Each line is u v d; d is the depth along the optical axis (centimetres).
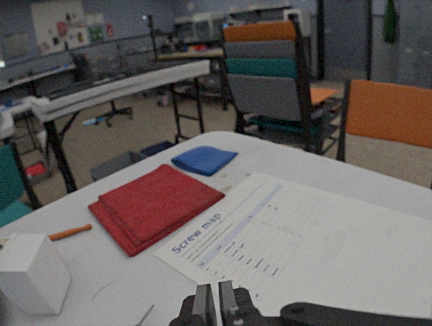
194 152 48.0
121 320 20.7
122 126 330.5
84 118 405.1
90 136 311.5
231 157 47.0
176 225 31.8
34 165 233.9
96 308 21.8
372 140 215.9
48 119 119.9
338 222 29.2
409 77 310.3
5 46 430.3
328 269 23.4
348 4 378.9
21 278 18.0
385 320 5.5
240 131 137.4
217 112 335.1
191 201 35.3
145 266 26.7
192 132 277.8
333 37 428.0
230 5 548.9
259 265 25.3
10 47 437.7
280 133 131.5
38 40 475.9
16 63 456.9
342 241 26.4
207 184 40.6
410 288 19.2
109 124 335.0
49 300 19.9
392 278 20.7
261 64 95.8
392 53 352.7
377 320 5.6
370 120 80.9
